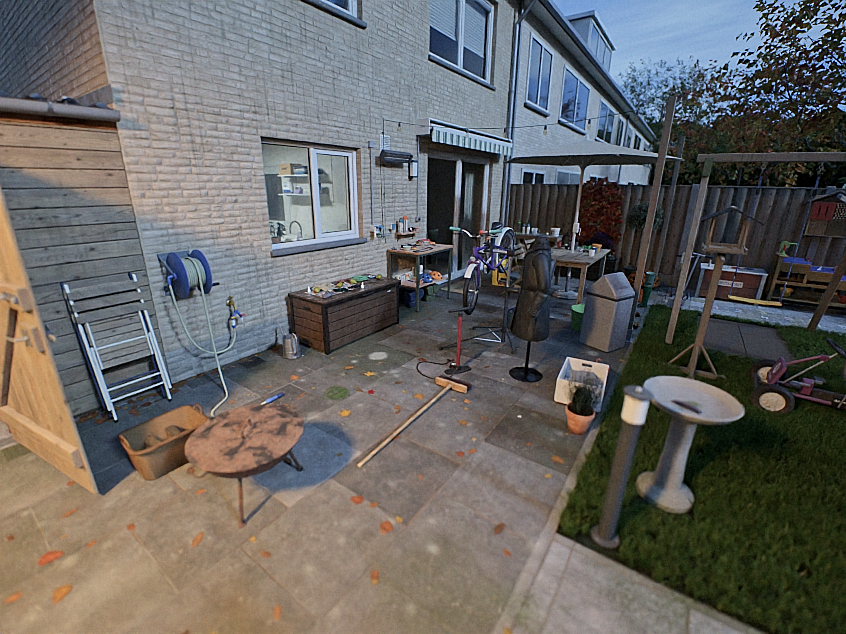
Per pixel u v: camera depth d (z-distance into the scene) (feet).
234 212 11.742
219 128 10.880
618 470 5.800
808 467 7.712
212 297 11.707
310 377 11.715
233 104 11.063
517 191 27.222
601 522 6.228
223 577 5.619
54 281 8.569
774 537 6.181
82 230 8.808
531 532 6.442
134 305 9.617
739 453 8.125
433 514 6.803
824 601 5.088
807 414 9.514
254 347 13.254
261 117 11.835
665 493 6.964
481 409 10.083
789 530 6.314
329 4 13.335
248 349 13.075
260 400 10.409
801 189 18.605
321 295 13.381
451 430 9.204
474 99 21.818
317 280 14.992
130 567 5.722
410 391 10.956
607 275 13.188
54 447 6.801
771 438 8.572
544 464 8.069
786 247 18.554
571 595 5.412
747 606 5.193
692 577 5.572
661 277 23.280
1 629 4.800
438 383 11.257
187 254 10.820
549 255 10.345
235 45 10.760
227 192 11.443
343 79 14.090
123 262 9.614
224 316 12.146
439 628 4.994
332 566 5.831
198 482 7.464
